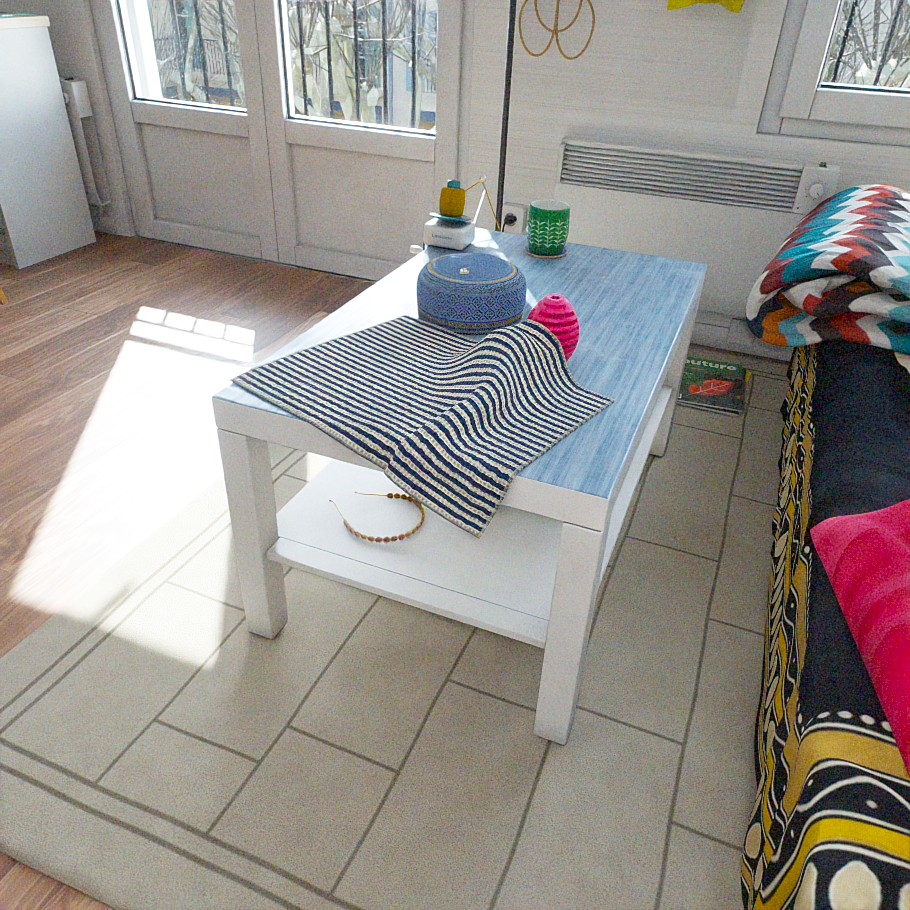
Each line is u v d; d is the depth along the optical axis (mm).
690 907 934
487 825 1012
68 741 1097
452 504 944
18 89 2505
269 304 2481
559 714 1084
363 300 1341
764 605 1380
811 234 1630
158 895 924
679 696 1201
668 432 1743
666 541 1523
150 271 2691
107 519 1527
